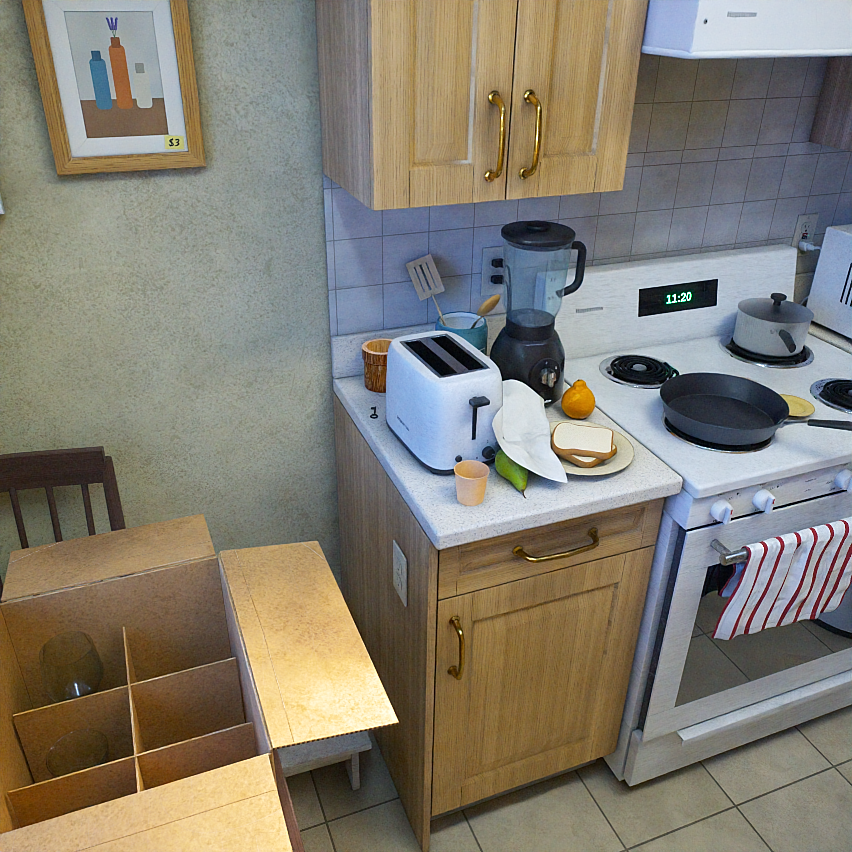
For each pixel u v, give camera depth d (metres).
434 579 1.412
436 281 1.758
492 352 1.705
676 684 1.742
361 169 1.372
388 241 1.727
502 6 1.273
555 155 1.434
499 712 1.668
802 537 1.557
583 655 1.684
